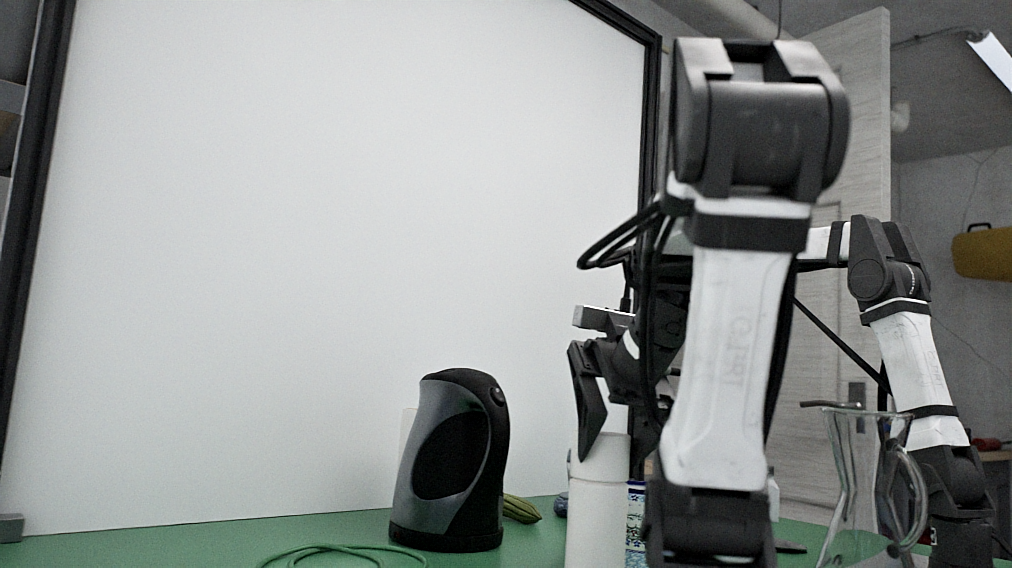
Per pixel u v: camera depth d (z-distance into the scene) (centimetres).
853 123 185.6
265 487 100.8
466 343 127.1
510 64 138.3
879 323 96.8
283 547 84.6
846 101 41.0
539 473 137.7
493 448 86.2
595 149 154.4
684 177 43.2
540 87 143.7
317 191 108.8
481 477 86.7
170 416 92.7
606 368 75.0
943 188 412.4
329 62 111.4
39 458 82.8
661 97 244.6
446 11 128.0
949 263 404.5
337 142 111.6
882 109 179.9
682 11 277.3
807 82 43.9
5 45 102.2
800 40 202.2
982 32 276.1
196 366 95.3
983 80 317.1
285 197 105.2
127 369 89.6
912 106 349.2
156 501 91.1
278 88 105.4
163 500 91.6
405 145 120.4
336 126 111.6
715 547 49.2
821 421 182.1
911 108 351.6
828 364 183.1
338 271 110.5
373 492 112.6
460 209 127.8
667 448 49.9
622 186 160.2
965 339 393.3
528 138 140.6
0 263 80.3
